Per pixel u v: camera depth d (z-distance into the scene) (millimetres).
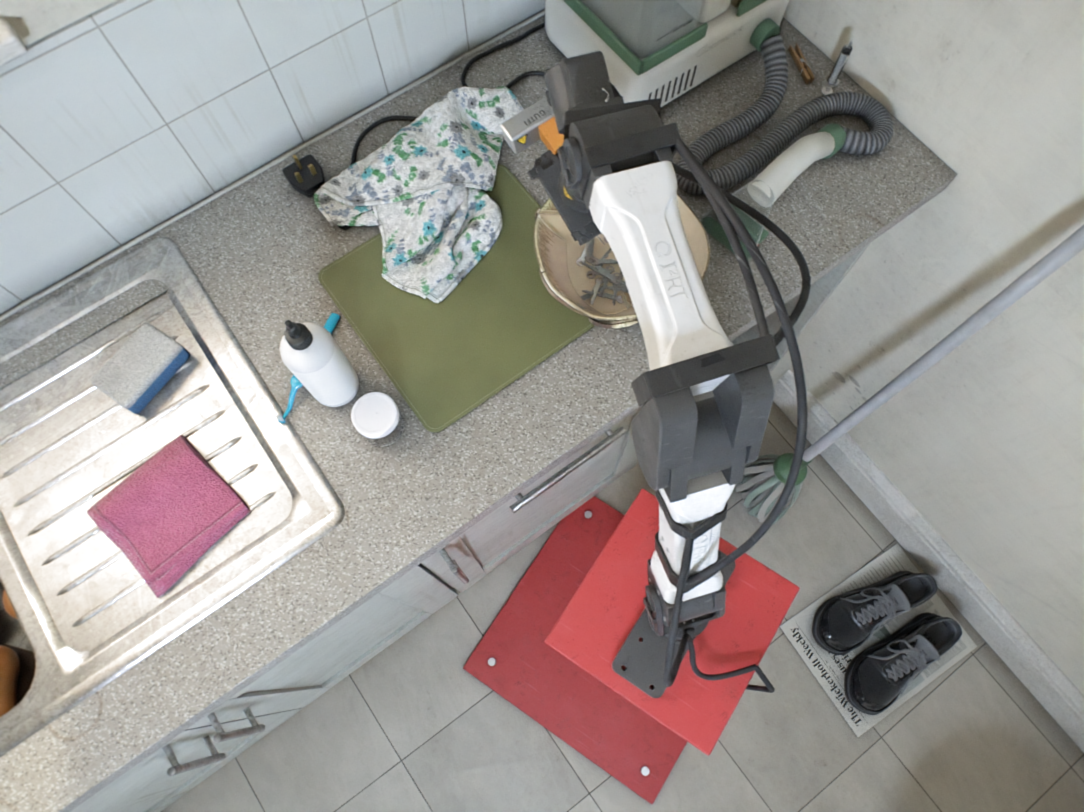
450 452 907
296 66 956
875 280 1324
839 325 1495
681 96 1091
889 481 1674
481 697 1658
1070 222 942
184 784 1400
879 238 1253
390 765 1612
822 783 1595
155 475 877
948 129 1015
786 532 1781
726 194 644
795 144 964
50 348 957
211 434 920
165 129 911
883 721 1636
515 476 896
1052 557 1352
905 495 1657
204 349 957
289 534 871
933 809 1576
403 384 933
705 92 1093
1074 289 993
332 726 1639
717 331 536
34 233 912
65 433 922
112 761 791
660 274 542
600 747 1611
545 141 737
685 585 707
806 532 1780
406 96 1094
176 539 867
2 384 940
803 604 1723
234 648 830
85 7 748
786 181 952
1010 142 948
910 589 1692
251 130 993
